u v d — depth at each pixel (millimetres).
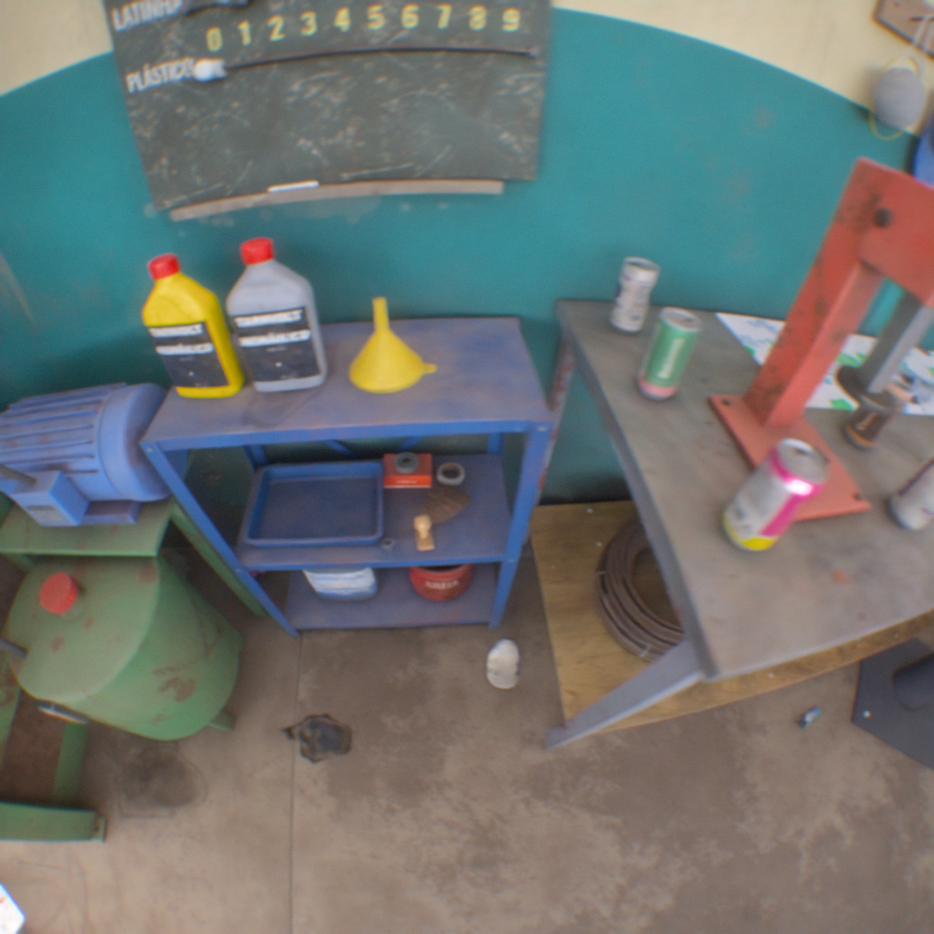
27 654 552
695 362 648
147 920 611
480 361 681
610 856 811
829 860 716
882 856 684
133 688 616
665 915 698
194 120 439
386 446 1054
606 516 1228
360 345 705
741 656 338
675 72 454
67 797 743
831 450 527
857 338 803
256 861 767
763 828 812
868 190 289
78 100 377
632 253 707
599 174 593
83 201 501
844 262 347
